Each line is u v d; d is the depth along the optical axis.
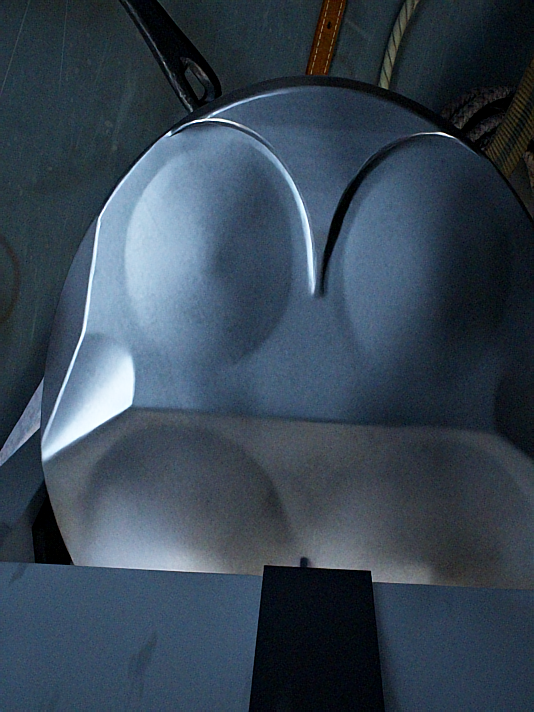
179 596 0.098
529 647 0.091
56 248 0.569
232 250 0.123
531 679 0.088
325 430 0.125
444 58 0.703
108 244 0.124
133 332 0.125
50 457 0.129
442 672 0.088
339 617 0.093
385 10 0.655
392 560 0.133
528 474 0.127
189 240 0.124
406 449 0.126
